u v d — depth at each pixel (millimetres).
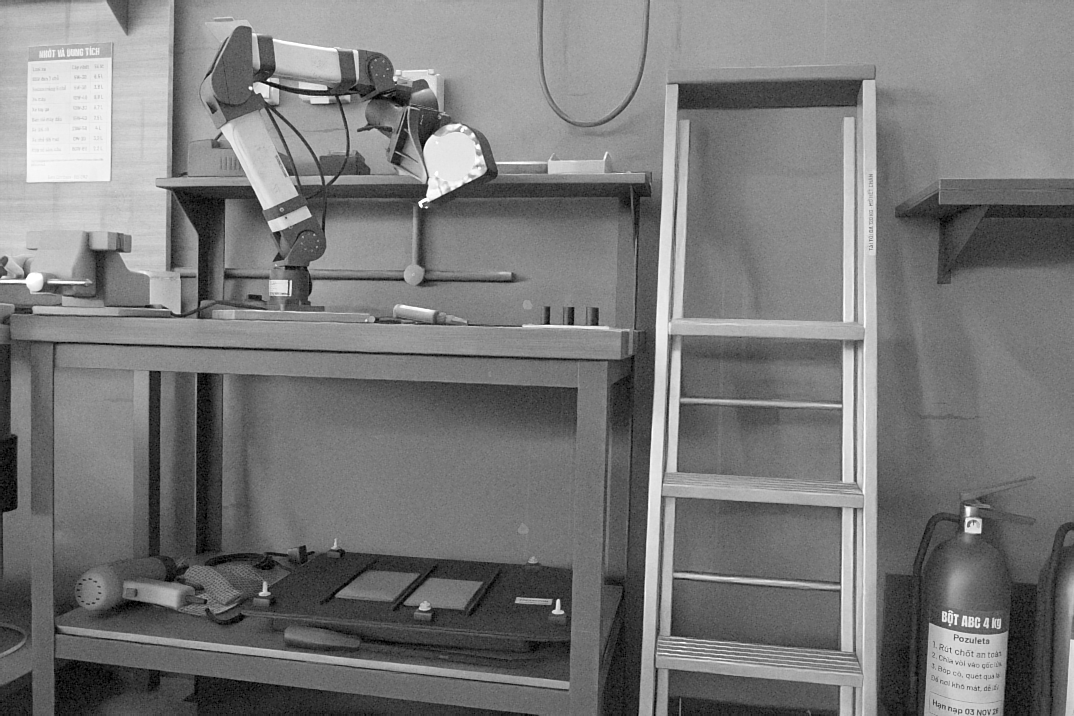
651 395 1642
